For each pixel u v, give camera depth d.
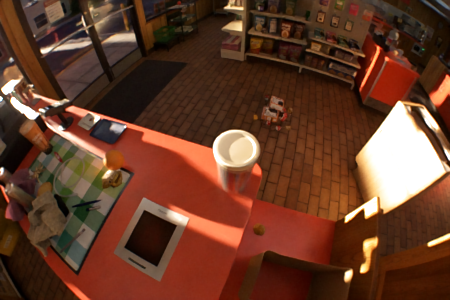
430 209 1.226
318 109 2.134
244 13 2.178
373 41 1.807
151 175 0.579
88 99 2.256
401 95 1.693
